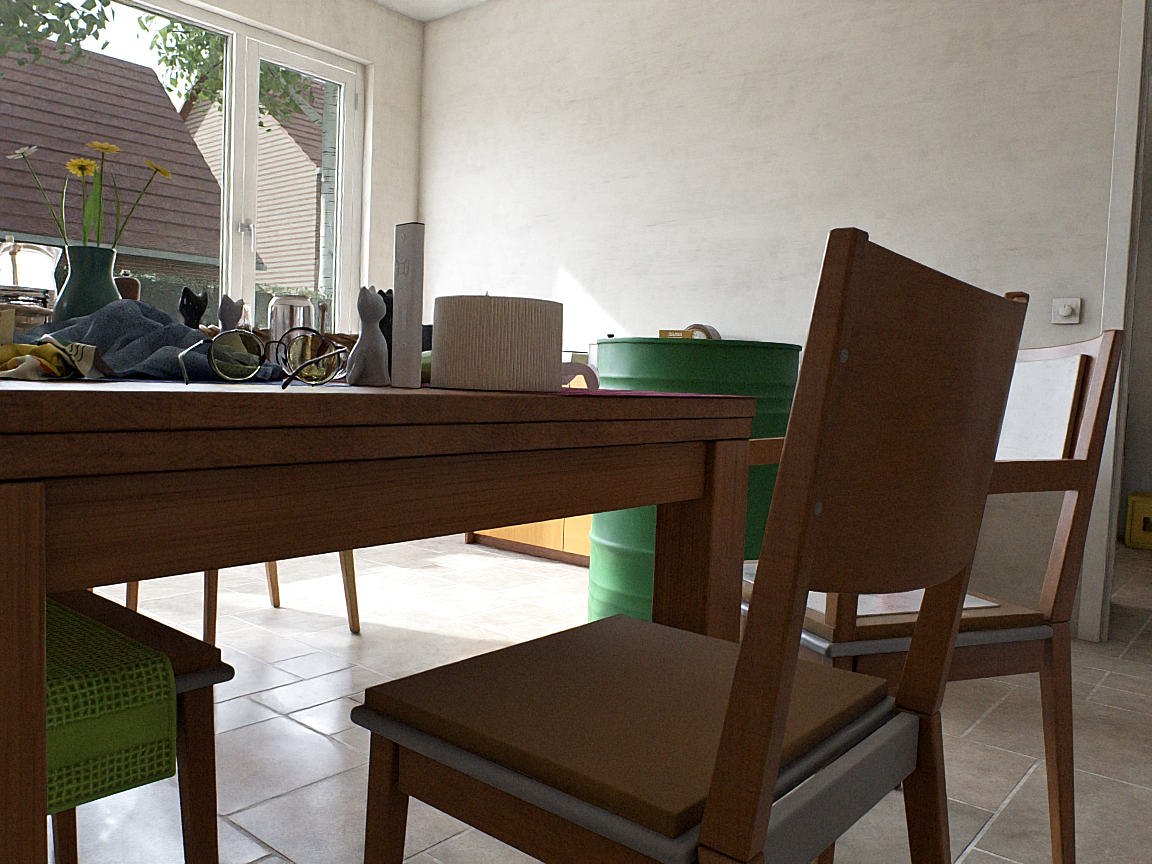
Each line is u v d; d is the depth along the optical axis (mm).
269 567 2856
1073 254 2869
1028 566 2979
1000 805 1697
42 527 549
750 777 620
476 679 934
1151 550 4602
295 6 4241
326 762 1775
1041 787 1779
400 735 846
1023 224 2962
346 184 4616
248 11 4062
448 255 4749
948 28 3097
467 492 844
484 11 4536
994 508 3043
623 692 913
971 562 918
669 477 1105
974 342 673
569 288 4222
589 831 722
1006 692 2340
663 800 681
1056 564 1327
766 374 2399
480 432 831
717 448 1159
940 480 682
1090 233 2837
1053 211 2903
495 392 931
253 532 677
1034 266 2944
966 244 3080
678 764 746
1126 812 1681
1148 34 2726
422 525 805
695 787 705
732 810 630
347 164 4612
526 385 971
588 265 4146
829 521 606
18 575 540
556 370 1005
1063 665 1332
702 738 803
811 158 3434
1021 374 1493
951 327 642
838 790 775
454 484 831
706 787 706
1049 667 1331
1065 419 1378
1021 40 2949
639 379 2420
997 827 1609
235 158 4143
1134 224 2765
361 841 1482
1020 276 2972
